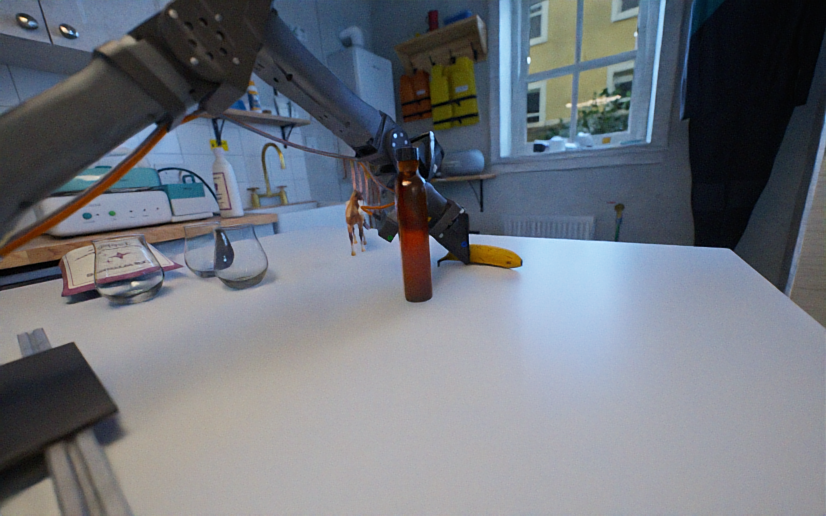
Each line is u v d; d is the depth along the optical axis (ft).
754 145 4.402
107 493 0.512
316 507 0.529
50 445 0.618
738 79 4.349
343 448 0.642
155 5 3.672
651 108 5.774
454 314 1.222
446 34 6.782
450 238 1.782
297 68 1.110
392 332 1.114
